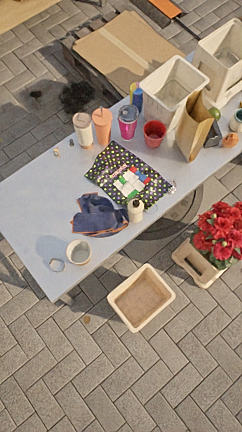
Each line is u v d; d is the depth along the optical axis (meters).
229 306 1.859
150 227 2.020
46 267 1.413
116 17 2.388
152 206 1.506
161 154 1.598
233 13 2.630
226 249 1.395
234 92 1.641
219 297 1.876
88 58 2.259
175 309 1.855
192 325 1.825
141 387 1.722
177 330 1.816
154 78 1.498
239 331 1.813
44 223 1.481
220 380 1.731
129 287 1.690
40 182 1.550
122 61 2.249
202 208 2.061
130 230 1.468
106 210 1.478
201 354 1.774
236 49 1.637
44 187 1.541
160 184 1.540
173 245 1.980
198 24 2.589
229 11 2.637
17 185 1.545
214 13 2.633
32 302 1.870
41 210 1.502
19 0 2.374
